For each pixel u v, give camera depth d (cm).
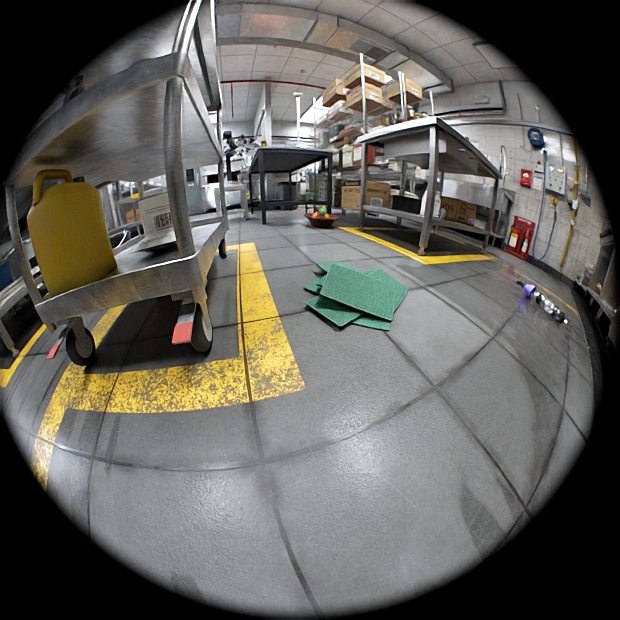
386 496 12.5
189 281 23.7
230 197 500.1
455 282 61.3
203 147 40.3
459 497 9.0
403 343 35.0
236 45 93.1
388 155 99.7
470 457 13.1
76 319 22.5
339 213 283.4
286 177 417.1
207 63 21.5
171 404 22.8
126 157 25.9
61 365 21.3
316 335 38.3
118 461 11.8
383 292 45.4
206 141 36.0
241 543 7.8
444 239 149.5
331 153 154.7
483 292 54.2
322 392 26.8
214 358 32.4
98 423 15.3
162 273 21.7
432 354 31.5
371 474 15.4
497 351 28.6
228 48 96.0
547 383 15.6
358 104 111.8
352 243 104.8
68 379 19.3
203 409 23.1
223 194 73.7
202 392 25.7
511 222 159.2
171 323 41.1
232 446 18.8
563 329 26.5
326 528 10.0
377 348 34.4
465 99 119.5
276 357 33.2
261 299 50.9
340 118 149.2
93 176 24.7
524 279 72.2
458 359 29.3
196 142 34.7
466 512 6.6
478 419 17.6
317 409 24.2
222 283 60.3
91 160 16.7
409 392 25.1
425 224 83.1
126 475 10.7
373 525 9.6
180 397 24.3
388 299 44.1
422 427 19.6
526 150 77.6
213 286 58.5
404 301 49.2
